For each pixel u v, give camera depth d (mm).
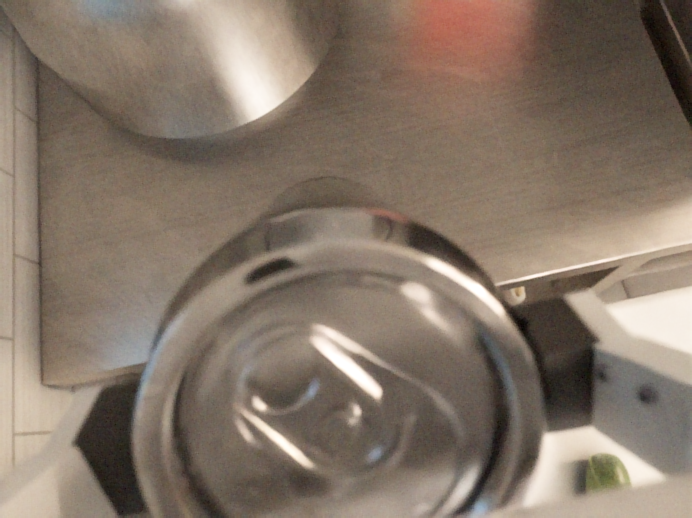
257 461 81
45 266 644
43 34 536
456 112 634
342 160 635
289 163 643
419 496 84
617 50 630
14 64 689
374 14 689
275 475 81
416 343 79
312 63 667
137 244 637
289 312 77
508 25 659
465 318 75
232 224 629
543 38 648
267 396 79
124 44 522
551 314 91
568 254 569
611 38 636
